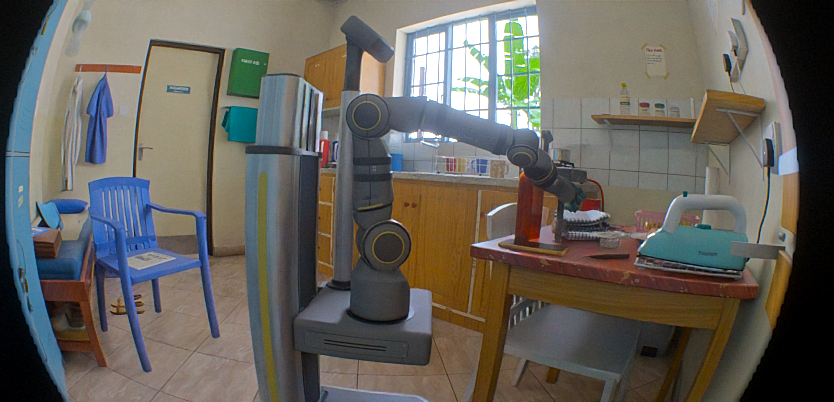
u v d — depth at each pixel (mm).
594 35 1925
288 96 656
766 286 297
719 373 439
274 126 657
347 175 892
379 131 685
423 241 2215
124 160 2389
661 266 529
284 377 674
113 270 1164
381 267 713
